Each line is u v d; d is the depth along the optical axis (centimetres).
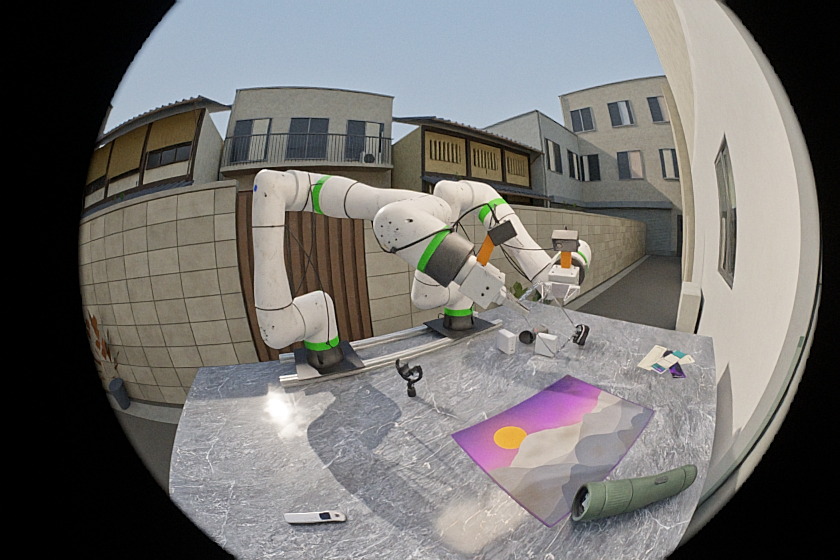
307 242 172.0
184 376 92.3
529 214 329.0
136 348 52.7
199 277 113.6
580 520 16.6
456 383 74.2
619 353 77.8
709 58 35.2
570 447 39.8
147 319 70.8
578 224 428.3
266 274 54.0
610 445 36.0
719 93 46.1
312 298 73.5
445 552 16.4
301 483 27.0
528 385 69.7
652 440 31.2
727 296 81.2
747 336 36.8
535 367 80.1
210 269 121.0
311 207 67.9
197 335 109.1
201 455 17.6
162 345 80.2
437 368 84.1
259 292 53.3
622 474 25.9
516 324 122.1
